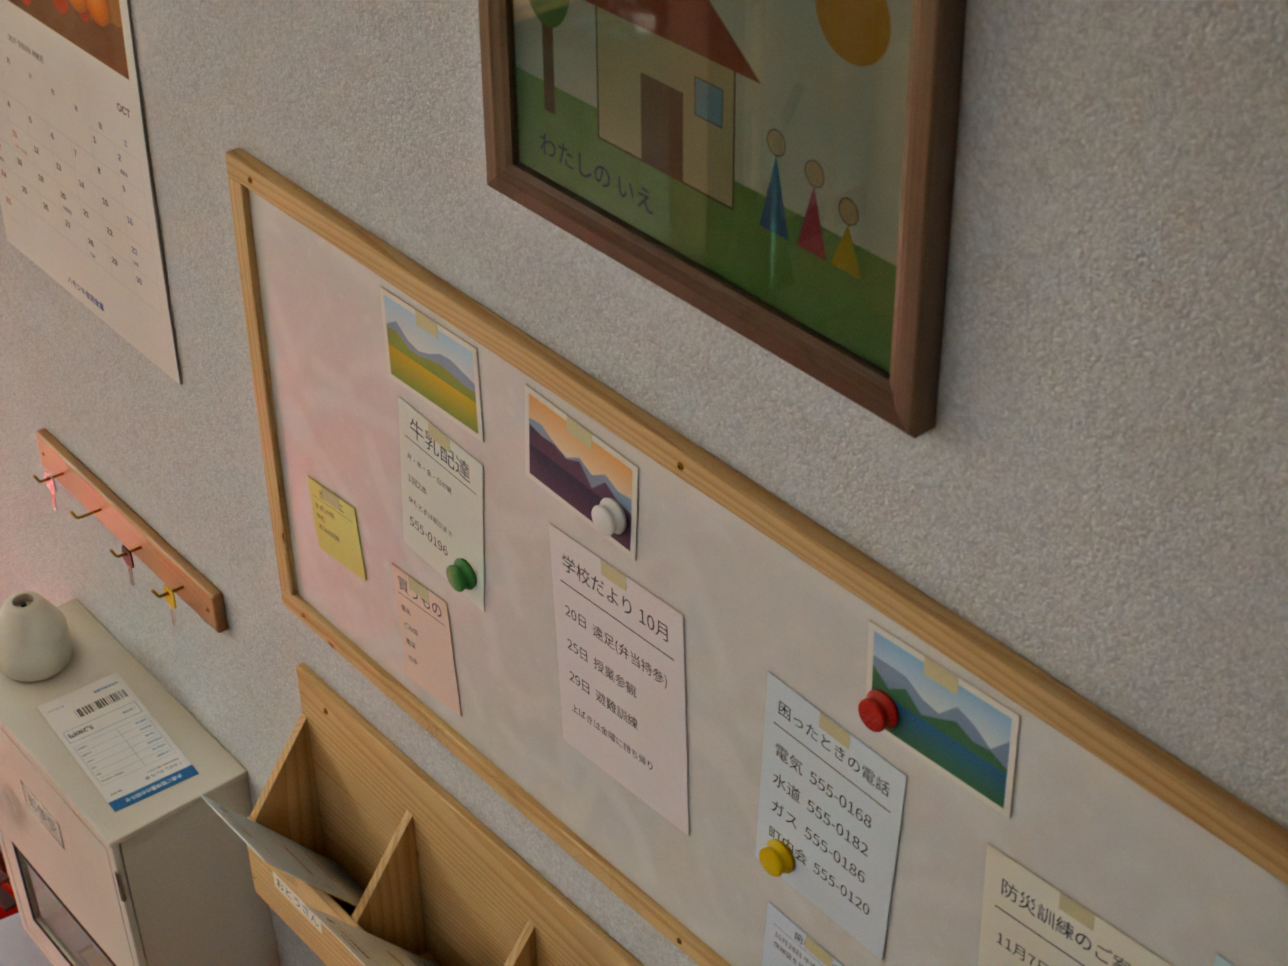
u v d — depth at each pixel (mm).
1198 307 1055
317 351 1812
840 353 1263
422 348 1664
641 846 1706
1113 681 1210
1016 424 1192
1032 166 1106
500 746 1832
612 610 1593
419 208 1606
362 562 1900
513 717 1791
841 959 1538
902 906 1450
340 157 1670
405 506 1791
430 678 1883
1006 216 1135
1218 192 1017
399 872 2057
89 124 2021
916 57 1111
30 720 2436
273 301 1841
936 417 1243
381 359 1727
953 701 1317
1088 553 1186
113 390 2245
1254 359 1039
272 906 2194
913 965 1468
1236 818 1152
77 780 2356
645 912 1729
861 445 1307
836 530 1359
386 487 1809
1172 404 1094
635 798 1682
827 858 1497
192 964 2454
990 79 1105
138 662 2520
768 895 1582
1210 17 979
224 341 1973
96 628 2570
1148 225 1060
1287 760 1125
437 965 2107
